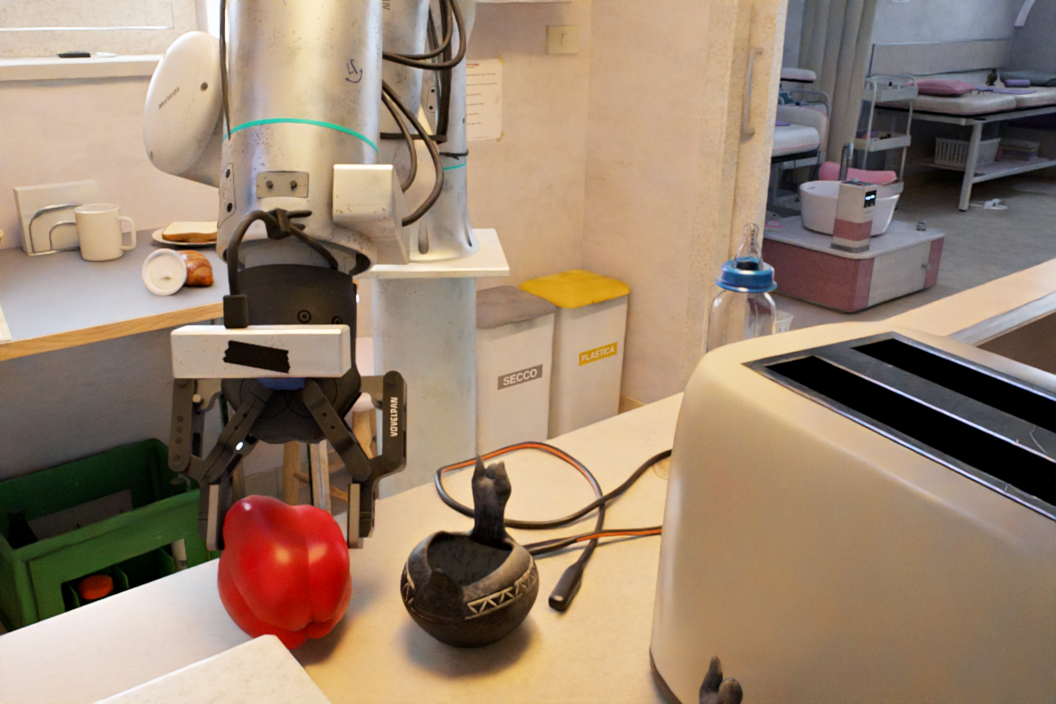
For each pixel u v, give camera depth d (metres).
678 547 0.476
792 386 0.430
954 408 0.410
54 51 2.050
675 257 2.703
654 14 2.574
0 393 2.013
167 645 0.550
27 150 1.916
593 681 0.528
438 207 1.272
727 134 2.475
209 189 2.178
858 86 5.240
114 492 2.177
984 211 5.991
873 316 4.002
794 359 0.464
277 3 0.586
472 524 0.680
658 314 2.801
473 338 1.375
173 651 0.546
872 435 0.386
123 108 2.010
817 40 5.294
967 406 0.413
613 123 2.777
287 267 0.564
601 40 2.743
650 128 2.672
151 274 1.663
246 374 0.506
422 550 0.552
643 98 2.668
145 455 2.204
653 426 0.838
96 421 2.161
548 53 2.682
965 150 6.187
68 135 1.957
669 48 2.559
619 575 0.624
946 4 6.375
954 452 0.406
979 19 6.704
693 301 2.670
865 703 0.374
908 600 0.349
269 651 0.432
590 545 0.645
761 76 2.428
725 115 2.456
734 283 0.768
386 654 0.546
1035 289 1.251
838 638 0.382
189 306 1.599
